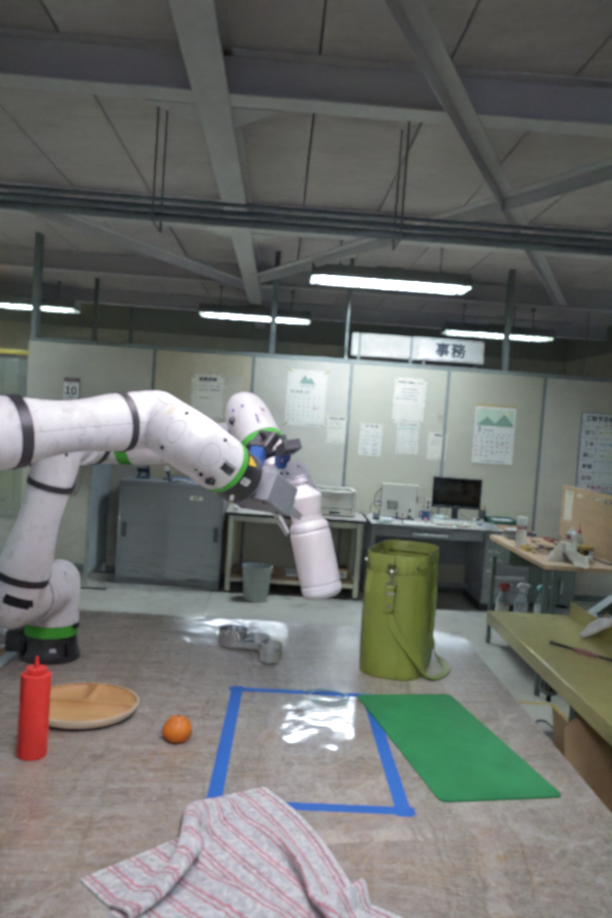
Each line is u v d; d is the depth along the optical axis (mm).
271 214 3887
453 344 7226
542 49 3094
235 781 1439
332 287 7937
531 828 1343
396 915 1072
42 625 2005
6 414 1219
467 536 6626
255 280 7576
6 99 3990
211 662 2118
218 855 1187
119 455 1965
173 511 6770
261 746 1600
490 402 7257
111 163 4911
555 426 7288
